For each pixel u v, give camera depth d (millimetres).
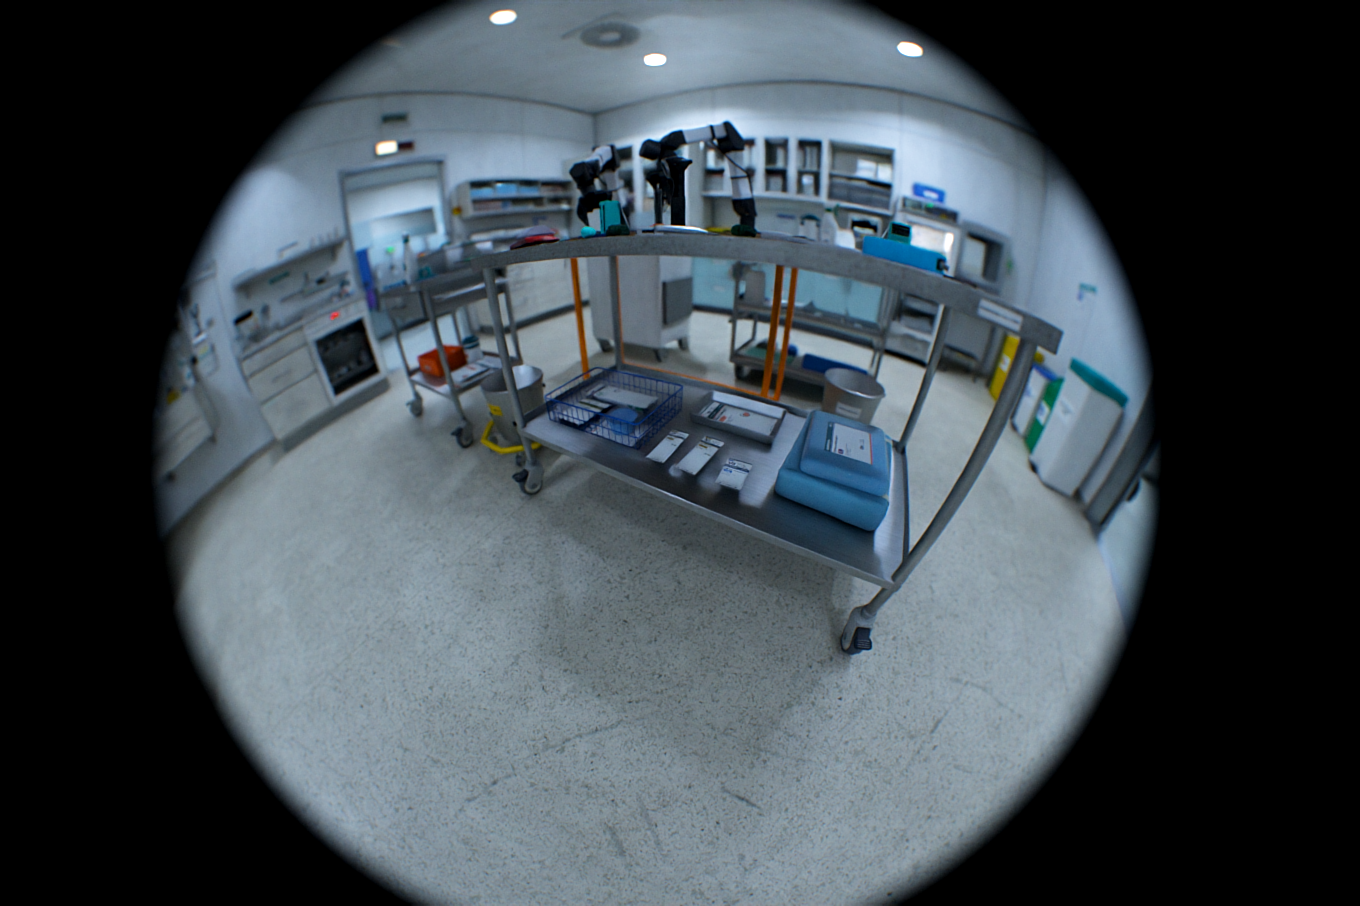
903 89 1312
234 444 1373
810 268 394
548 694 697
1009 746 353
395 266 3935
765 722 629
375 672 654
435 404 2020
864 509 694
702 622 868
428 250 4307
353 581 896
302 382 1611
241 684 399
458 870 276
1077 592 618
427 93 1467
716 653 791
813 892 250
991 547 934
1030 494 1136
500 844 364
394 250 3809
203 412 933
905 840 287
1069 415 960
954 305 299
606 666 768
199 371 905
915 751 473
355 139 1250
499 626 844
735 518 785
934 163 1710
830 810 418
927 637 725
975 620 719
